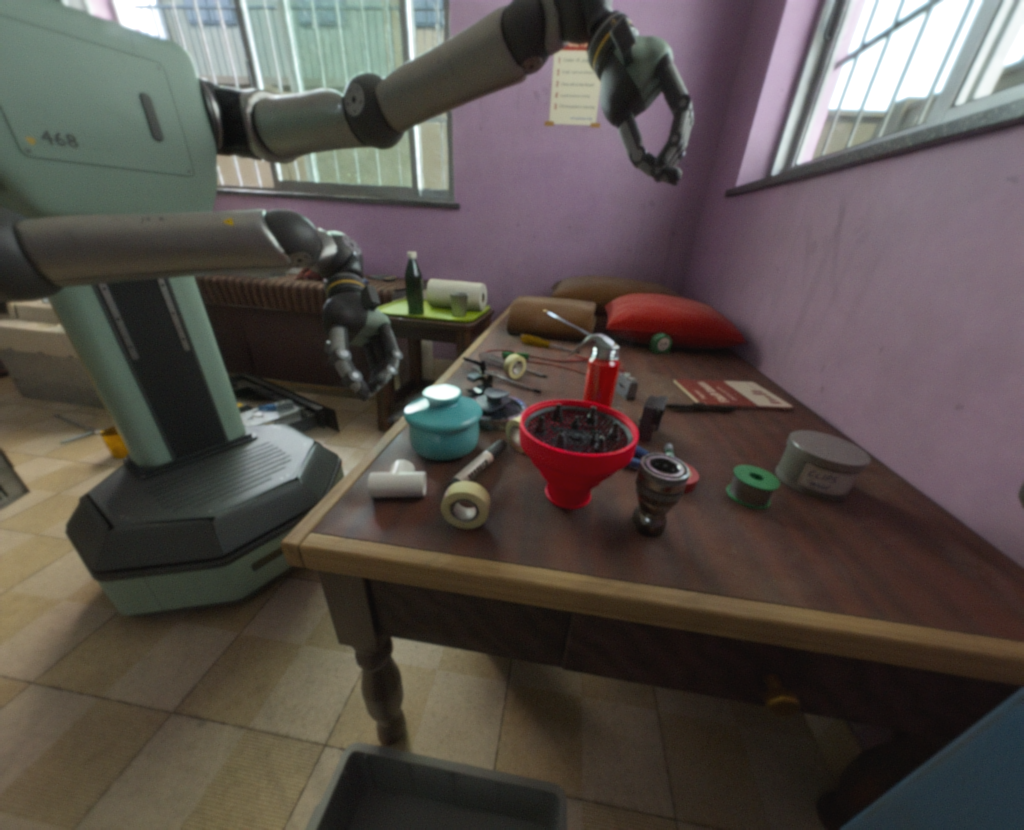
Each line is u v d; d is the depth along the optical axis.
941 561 0.424
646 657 0.415
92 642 0.774
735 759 0.661
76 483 1.210
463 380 0.841
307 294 1.654
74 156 0.541
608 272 1.899
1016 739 0.068
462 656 0.792
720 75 1.503
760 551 0.421
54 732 0.639
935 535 0.463
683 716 0.716
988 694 0.367
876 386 0.659
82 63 0.521
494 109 1.656
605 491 0.504
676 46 1.482
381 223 1.942
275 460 0.958
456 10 1.524
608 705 0.726
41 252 0.385
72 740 0.631
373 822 0.564
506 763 0.637
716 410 0.762
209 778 0.599
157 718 0.665
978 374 0.500
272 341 1.824
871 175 0.727
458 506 0.430
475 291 1.472
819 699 0.407
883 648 0.339
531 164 1.732
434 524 0.429
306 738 0.652
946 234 0.566
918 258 0.607
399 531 0.416
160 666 0.741
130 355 0.787
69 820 0.549
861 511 0.498
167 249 0.429
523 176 1.758
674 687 0.433
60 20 0.497
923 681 0.371
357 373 0.491
